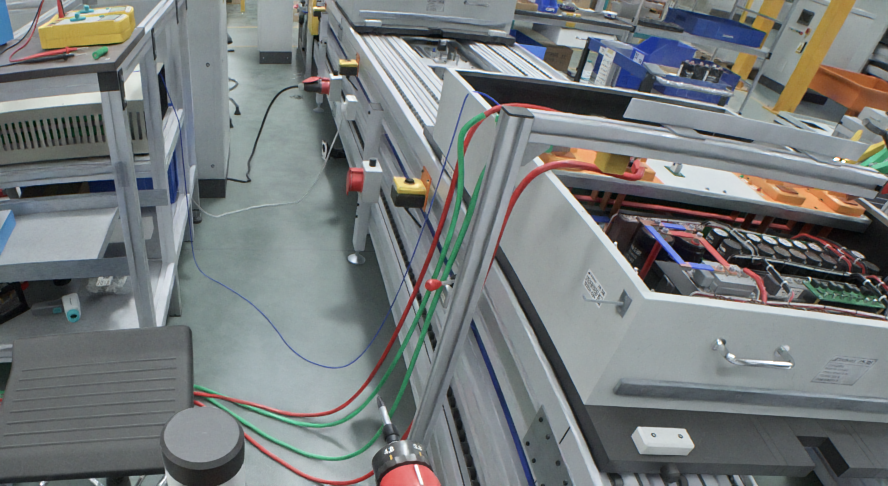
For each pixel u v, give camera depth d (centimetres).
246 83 398.0
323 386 181.6
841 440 66.5
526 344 84.6
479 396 105.4
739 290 72.7
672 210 96.3
